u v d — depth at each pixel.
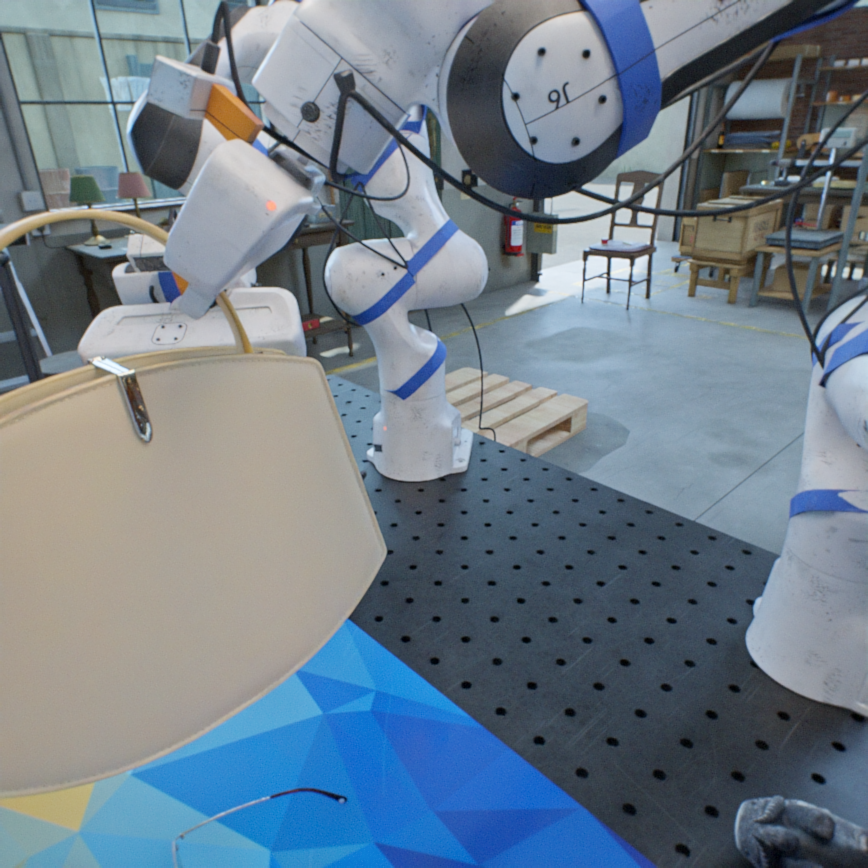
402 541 0.988
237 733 0.685
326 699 0.722
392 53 0.396
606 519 1.027
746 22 0.347
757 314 5.152
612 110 0.343
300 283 4.680
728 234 5.309
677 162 0.464
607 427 3.381
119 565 0.445
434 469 1.153
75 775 0.446
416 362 1.076
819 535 0.663
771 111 7.364
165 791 0.629
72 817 0.609
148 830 0.595
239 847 0.579
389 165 1.002
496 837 0.580
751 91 7.419
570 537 0.986
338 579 0.565
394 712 0.704
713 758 0.646
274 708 0.713
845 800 0.606
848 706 0.695
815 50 7.121
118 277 0.670
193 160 0.642
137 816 0.608
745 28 0.348
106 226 3.724
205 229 0.375
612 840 0.576
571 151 0.348
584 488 1.113
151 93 0.396
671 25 0.337
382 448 1.170
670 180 7.855
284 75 0.399
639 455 3.099
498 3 0.332
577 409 3.258
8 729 0.415
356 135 0.415
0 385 3.015
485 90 0.336
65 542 0.423
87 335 0.628
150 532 0.456
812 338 0.643
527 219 0.454
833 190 5.353
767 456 3.058
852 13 7.012
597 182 15.126
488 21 0.332
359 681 0.743
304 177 0.486
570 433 3.281
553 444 3.187
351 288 1.007
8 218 3.405
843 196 5.329
